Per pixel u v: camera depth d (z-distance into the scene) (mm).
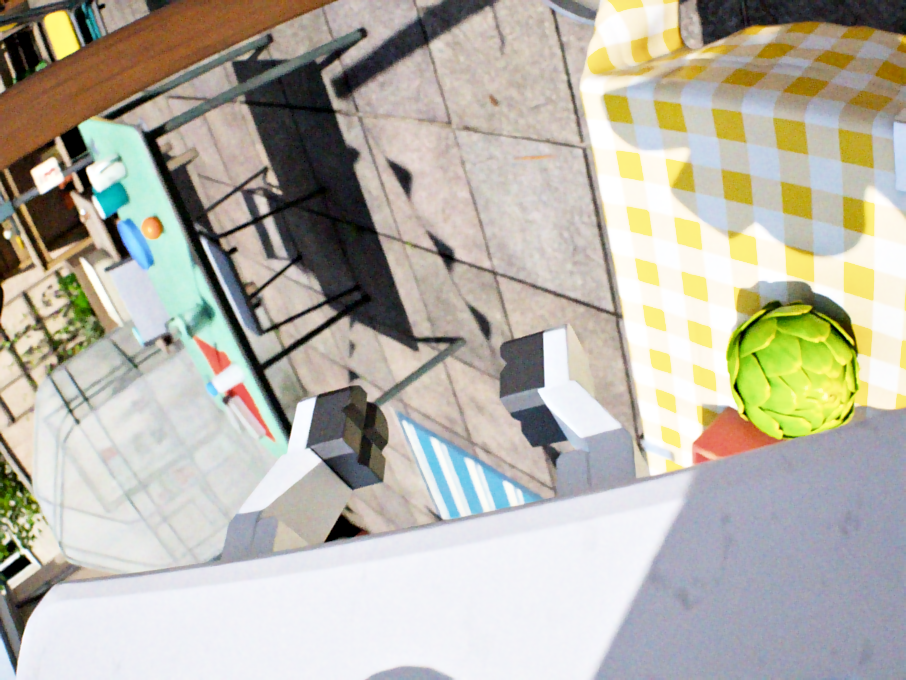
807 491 103
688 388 730
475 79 1897
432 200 2378
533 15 1621
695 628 98
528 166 1942
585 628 105
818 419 500
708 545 105
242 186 3121
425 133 2200
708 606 99
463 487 3561
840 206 491
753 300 605
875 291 505
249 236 3900
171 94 3660
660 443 816
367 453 174
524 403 154
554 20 1591
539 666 104
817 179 495
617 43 630
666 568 106
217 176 3780
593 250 1937
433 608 118
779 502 104
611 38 628
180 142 3953
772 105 489
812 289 551
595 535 114
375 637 118
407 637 116
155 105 3957
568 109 1716
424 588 121
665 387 757
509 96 1840
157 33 646
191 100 3486
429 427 3467
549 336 159
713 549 104
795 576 96
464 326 2682
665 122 571
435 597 119
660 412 786
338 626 123
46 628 152
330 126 2600
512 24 1685
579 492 122
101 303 6104
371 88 2275
